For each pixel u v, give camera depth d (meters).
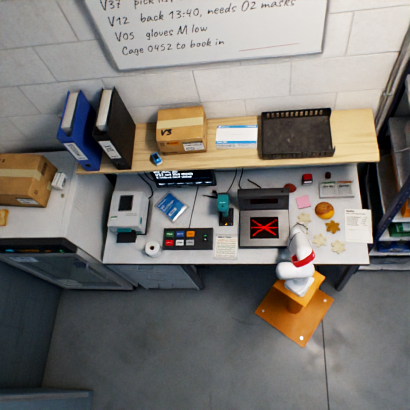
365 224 2.234
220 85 1.846
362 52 1.621
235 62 1.708
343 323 2.860
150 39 1.597
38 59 1.751
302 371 2.772
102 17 1.510
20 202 2.173
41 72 1.827
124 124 1.967
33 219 2.191
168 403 2.834
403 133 1.888
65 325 3.222
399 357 2.705
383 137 2.124
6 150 2.497
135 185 2.622
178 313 3.102
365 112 1.929
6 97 2.008
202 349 2.953
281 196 2.197
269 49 1.613
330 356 2.782
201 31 1.547
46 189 2.206
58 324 3.236
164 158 2.020
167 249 2.366
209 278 3.181
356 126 1.904
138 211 2.341
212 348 2.944
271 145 1.937
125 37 1.594
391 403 2.598
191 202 2.493
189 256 2.338
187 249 2.346
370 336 2.792
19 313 2.804
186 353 2.961
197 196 2.504
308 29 1.513
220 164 1.946
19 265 2.559
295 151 1.899
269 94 1.886
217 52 1.642
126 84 1.872
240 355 2.889
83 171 2.075
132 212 2.346
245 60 1.668
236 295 3.084
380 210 2.358
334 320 2.880
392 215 1.967
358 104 1.919
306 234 2.054
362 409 2.612
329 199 2.339
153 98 1.957
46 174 2.201
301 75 1.759
